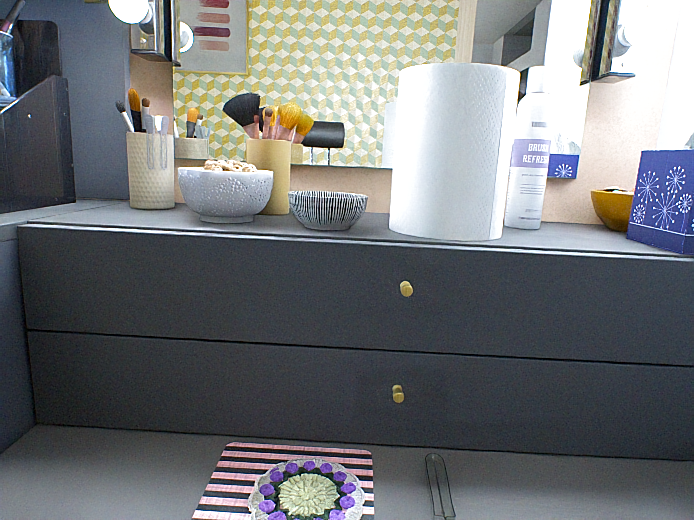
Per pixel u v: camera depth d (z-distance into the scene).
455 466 0.543
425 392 0.557
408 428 0.568
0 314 0.517
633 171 0.791
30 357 0.560
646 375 0.546
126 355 0.557
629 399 0.553
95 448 0.541
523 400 0.556
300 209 0.570
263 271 0.531
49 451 0.531
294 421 0.569
